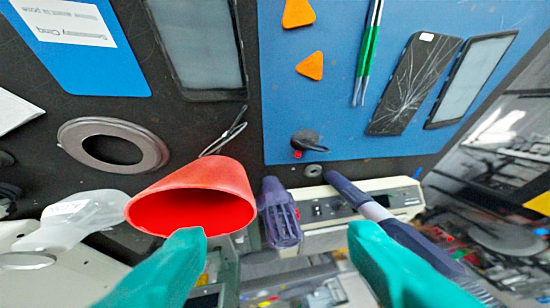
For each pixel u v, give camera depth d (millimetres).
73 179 174
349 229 78
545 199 592
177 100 143
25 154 147
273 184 201
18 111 121
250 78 143
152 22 106
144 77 126
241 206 168
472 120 241
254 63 136
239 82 140
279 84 149
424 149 261
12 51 104
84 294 225
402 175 306
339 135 204
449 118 219
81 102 130
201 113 154
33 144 143
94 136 149
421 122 218
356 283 4207
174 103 144
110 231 236
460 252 1075
